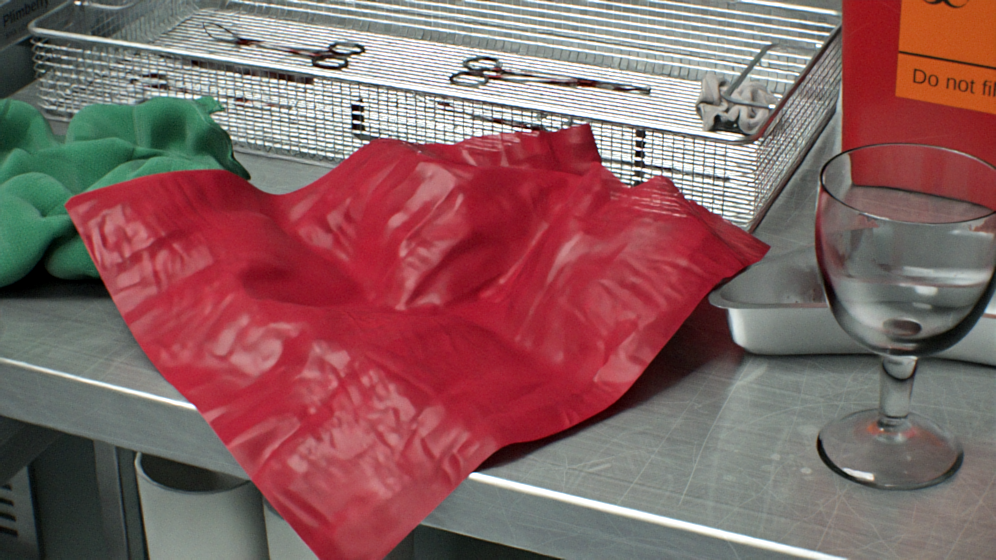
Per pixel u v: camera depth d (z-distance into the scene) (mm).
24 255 1201
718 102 1439
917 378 1132
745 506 1020
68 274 1211
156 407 1115
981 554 981
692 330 1182
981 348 1129
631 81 1523
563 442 1074
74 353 1156
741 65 1505
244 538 1642
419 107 1477
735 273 1154
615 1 1575
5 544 2182
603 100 1489
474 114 1447
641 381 1130
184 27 1627
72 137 1310
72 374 1135
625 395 1117
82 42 1416
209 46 1579
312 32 1602
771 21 1481
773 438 1077
